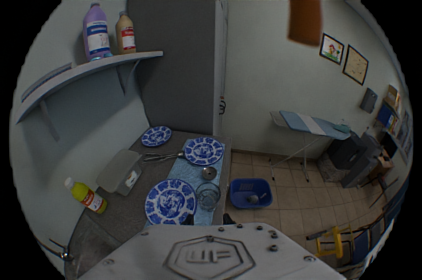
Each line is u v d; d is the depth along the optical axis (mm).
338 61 631
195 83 530
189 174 484
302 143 1438
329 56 652
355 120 920
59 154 198
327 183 1233
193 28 361
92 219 258
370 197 700
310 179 1342
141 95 646
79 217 238
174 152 591
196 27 357
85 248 152
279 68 936
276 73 978
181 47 423
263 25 708
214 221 337
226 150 609
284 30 680
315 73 835
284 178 1409
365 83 564
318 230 765
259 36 789
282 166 1577
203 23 342
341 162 996
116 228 268
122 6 247
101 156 413
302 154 1567
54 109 163
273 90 1100
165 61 475
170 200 380
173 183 431
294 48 761
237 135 1602
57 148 190
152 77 540
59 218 131
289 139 1451
